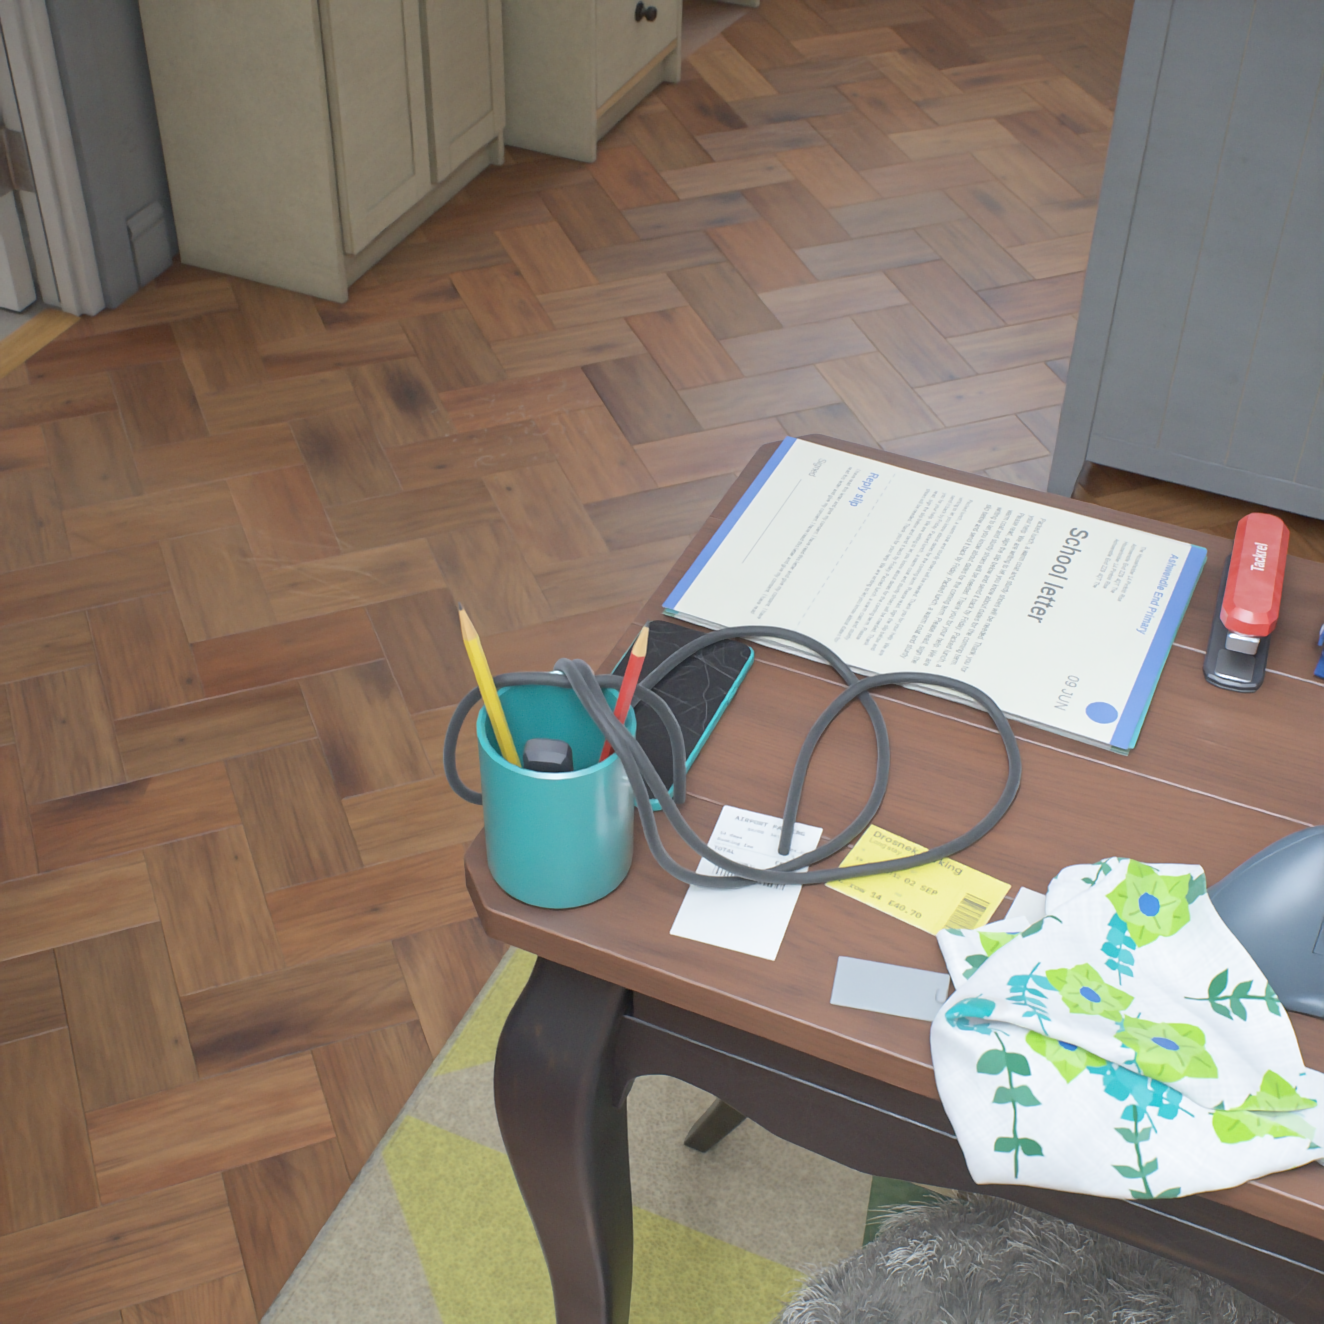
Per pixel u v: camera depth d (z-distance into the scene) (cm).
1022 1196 106.4
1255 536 121.1
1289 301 240.1
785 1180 185.8
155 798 224.8
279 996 202.8
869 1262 134.8
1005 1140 92.1
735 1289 176.8
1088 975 97.2
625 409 288.4
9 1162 186.8
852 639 118.8
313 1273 177.4
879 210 337.4
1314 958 96.3
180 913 211.3
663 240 328.1
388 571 257.9
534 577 257.7
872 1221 163.8
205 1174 186.1
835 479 131.6
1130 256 245.3
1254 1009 95.9
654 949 100.6
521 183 343.1
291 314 307.8
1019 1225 134.0
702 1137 185.7
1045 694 115.1
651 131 359.7
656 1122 190.6
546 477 274.8
